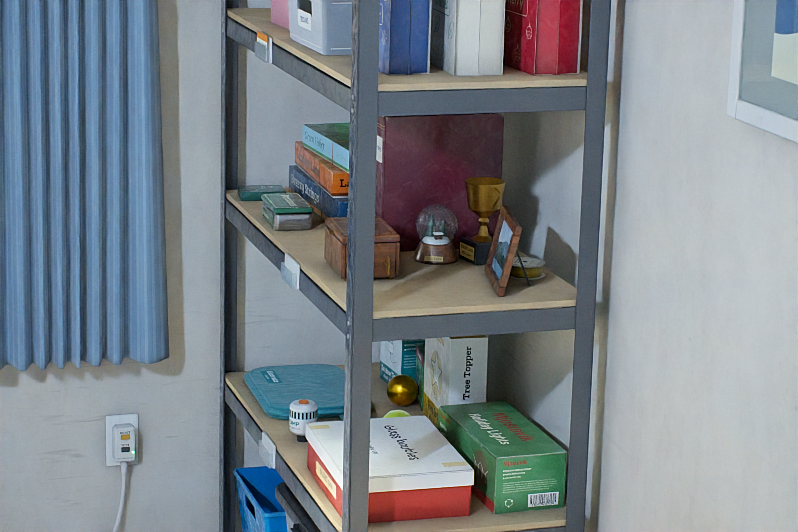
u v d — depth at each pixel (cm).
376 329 341.8
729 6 307.7
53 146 411.3
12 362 423.0
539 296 353.1
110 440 440.9
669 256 332.4
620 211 350.4
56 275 418.0
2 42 405.3
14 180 410.4
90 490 442.8
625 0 344.0
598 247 349.9
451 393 393.6
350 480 346.8
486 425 377.4
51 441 437.6
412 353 427.8
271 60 383.9
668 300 333.6
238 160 434.7
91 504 443.7
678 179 327.7
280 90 433.7
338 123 423.0
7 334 422.3
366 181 334.6
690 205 324.0
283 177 438.6
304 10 379.5
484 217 374.1
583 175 345.8
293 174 424.9
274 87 433.2
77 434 438.9
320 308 359.7
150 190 417.7
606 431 361.1
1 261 415.6
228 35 417.9
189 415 445.4
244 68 430.2
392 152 376.3
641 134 340.5
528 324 349.8
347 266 340.6
